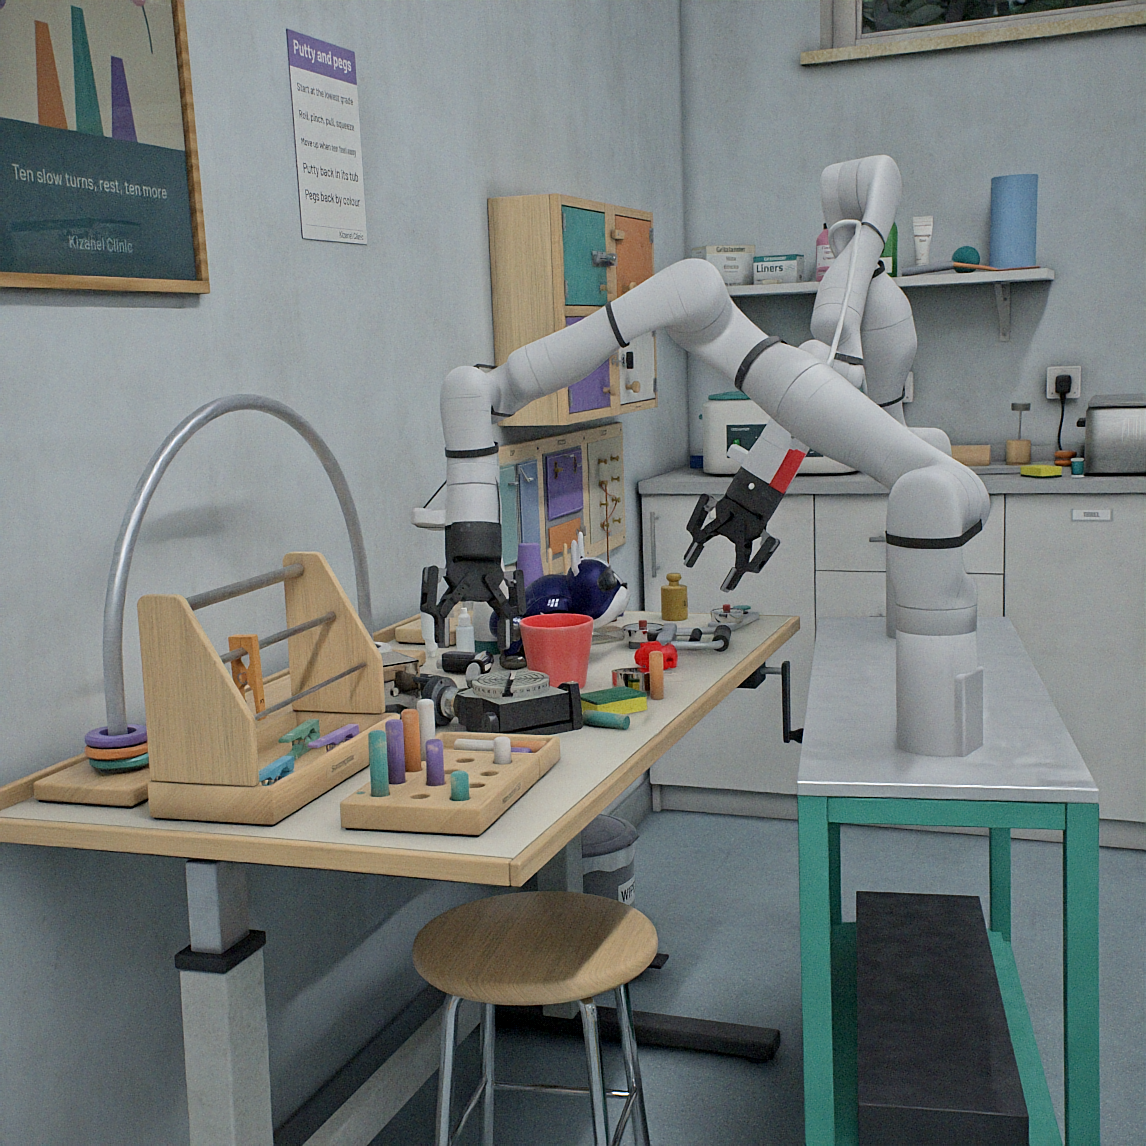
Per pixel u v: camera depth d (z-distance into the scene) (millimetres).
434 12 2786
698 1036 2710
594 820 3082
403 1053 2204
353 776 1790
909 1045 2043
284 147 2314
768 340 1922
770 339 1924
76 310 1878
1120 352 3974
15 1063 1816
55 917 1869
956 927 2426
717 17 4187
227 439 2182
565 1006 2782
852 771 1740
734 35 4178
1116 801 3658
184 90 2052
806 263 4208
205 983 1727
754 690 3920
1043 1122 2049
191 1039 1745
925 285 3910
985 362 4090
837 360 2132
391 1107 2143
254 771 1611
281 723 1907
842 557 3785
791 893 3475
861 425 1833
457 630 2407
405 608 2718
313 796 1693
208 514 2142
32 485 1810
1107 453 3580
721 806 4046
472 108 2946
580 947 2011
